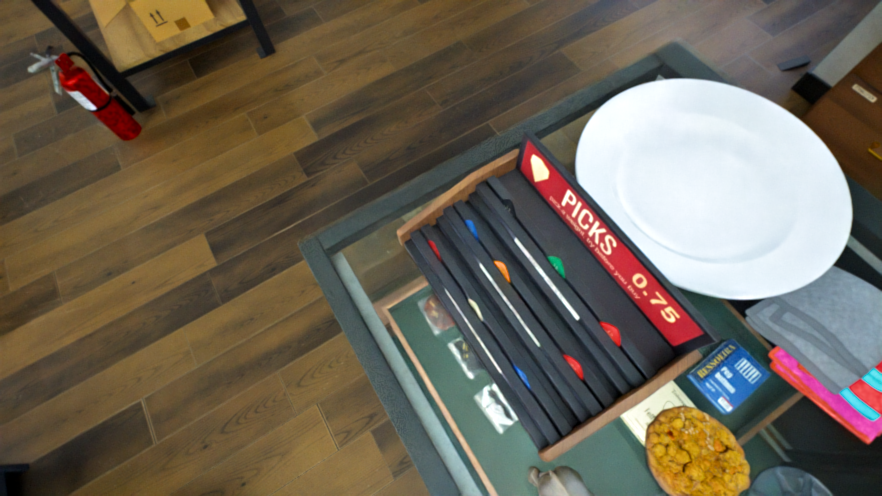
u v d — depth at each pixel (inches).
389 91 72.38
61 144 70.70
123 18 70.72
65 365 55.09
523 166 17.55
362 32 78.77
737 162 19.23
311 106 71.75
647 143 19.82
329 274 18.57
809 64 70.76
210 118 71.63
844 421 14.76
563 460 23.39
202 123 71.25
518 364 15.42
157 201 65.10
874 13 55.94
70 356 55.56
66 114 73.47
